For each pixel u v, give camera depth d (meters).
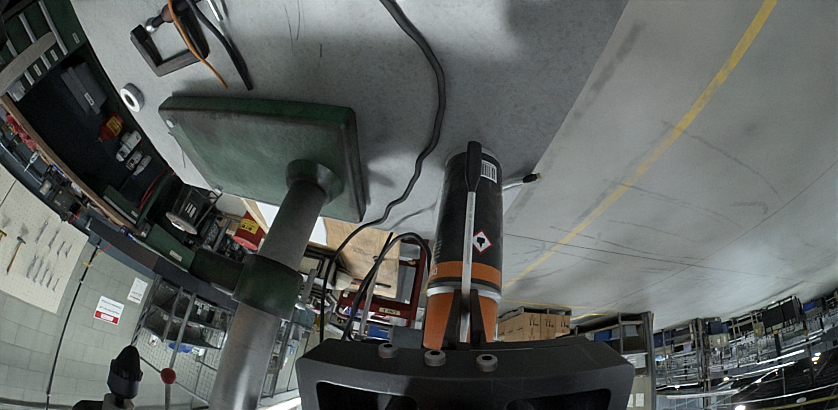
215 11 0.152
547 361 0.062
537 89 0.205
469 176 0.185
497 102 0.225
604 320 4.695
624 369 0.050
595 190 1.492
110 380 0.113
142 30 0.155
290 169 0.286
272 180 0.330
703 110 0.821
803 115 0.471
